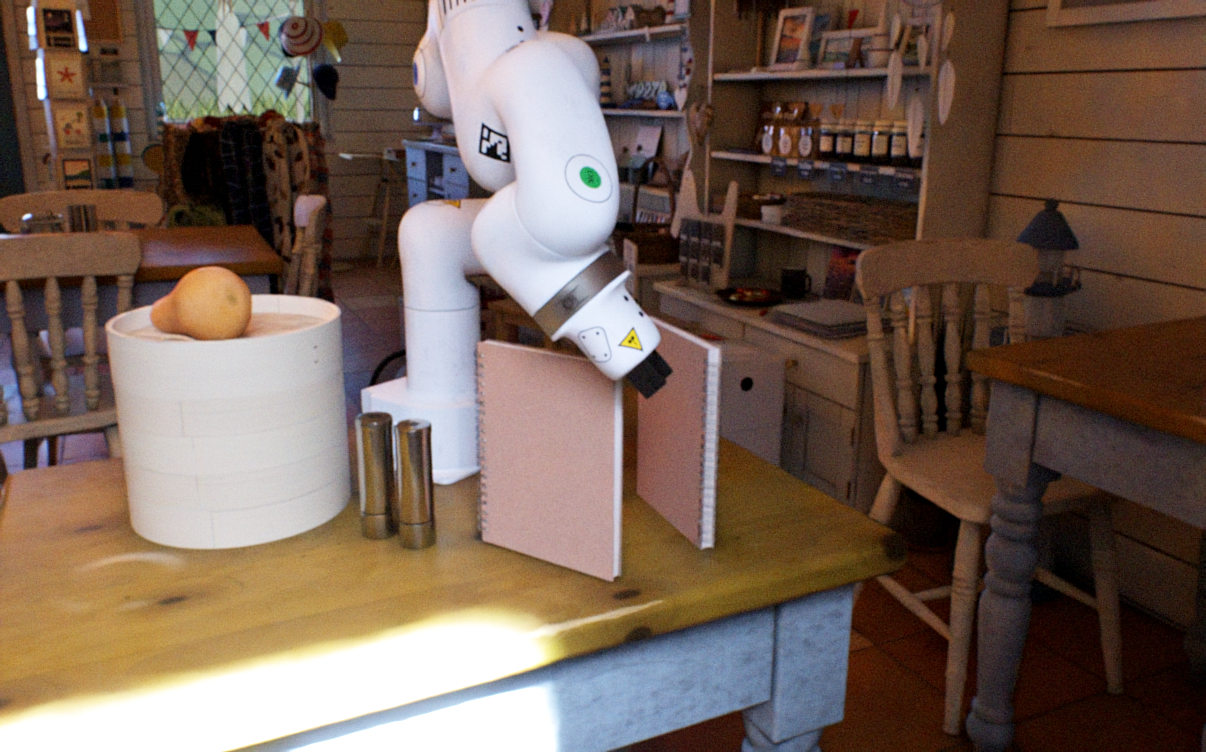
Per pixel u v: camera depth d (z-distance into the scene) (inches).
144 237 108.85
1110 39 86.52
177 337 33.96
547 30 175.90
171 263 92.01
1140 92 84.45
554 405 31.48
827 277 122.77
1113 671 76.31
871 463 101.66
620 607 30.30
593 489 31.29
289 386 33.83
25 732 24.04
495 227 27.32
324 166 151.82
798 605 35.23
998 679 65.18
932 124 94.95
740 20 129.33
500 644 28.42
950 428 82.52
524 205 26.29
